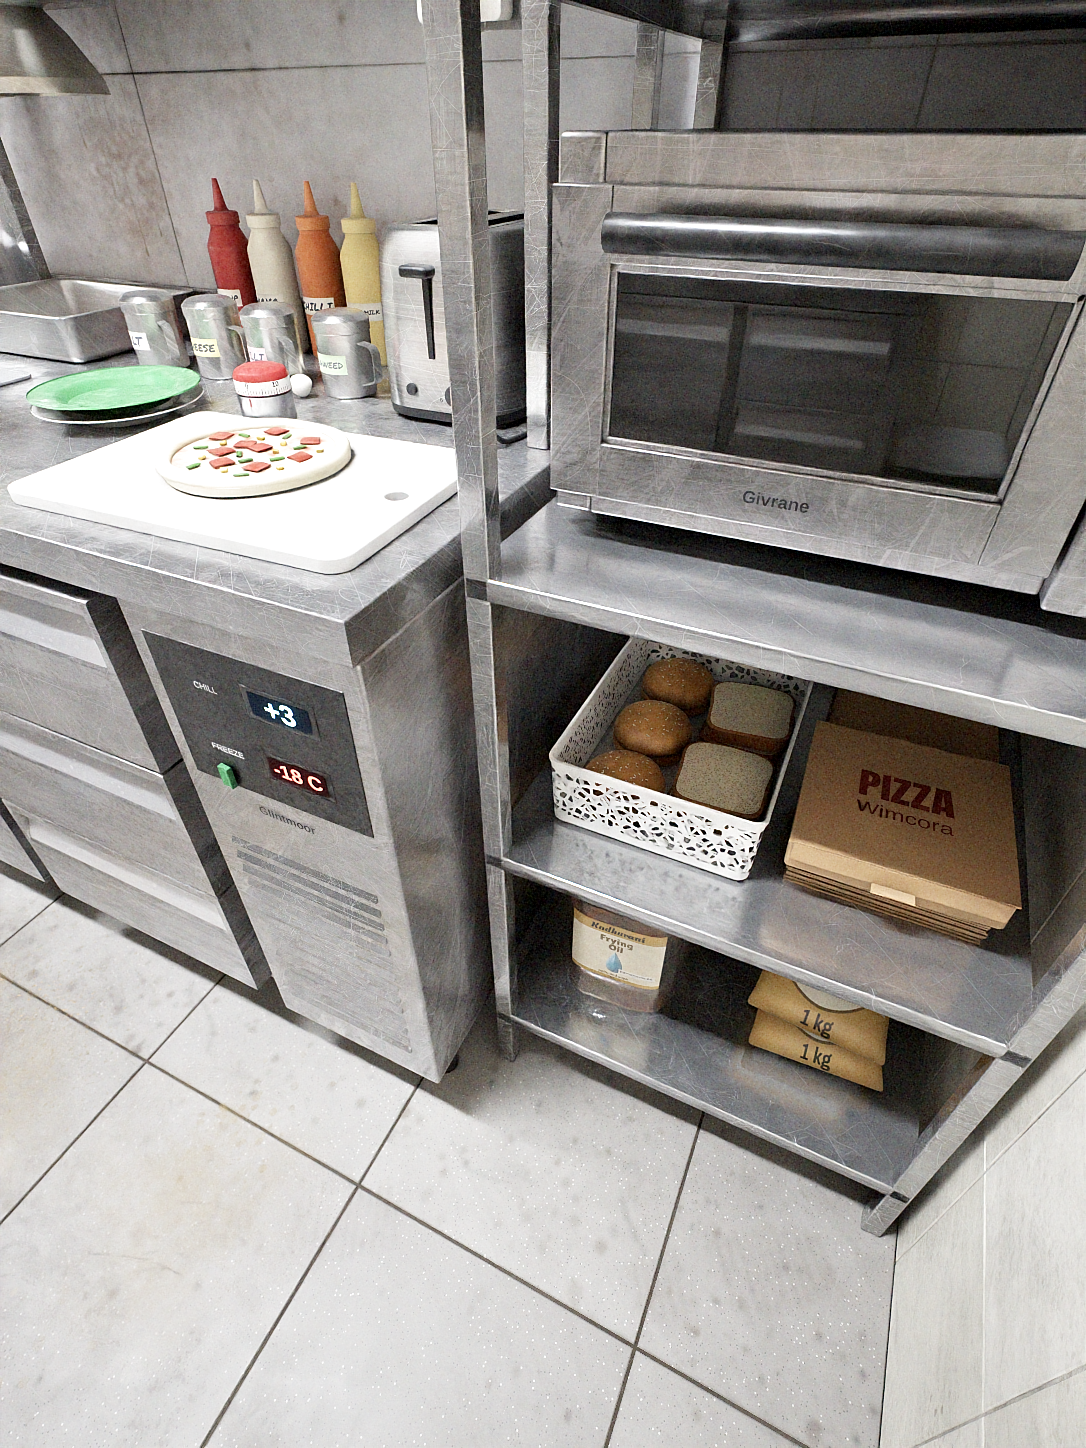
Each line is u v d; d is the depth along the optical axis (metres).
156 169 1.165
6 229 1.356
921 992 0.702
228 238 1.065
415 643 0.617
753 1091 0.963
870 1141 0.916
